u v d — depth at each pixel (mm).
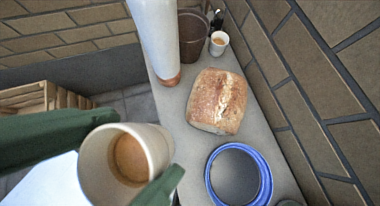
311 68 245
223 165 355
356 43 182
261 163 353
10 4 444
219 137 382
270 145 382
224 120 316
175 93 417
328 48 215
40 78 771
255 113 410
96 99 1097
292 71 282
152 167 79
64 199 364
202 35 410
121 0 533
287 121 336
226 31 491
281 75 312
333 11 195
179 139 374
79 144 92
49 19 516
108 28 622
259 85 397
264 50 341
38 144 71
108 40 678
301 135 306
